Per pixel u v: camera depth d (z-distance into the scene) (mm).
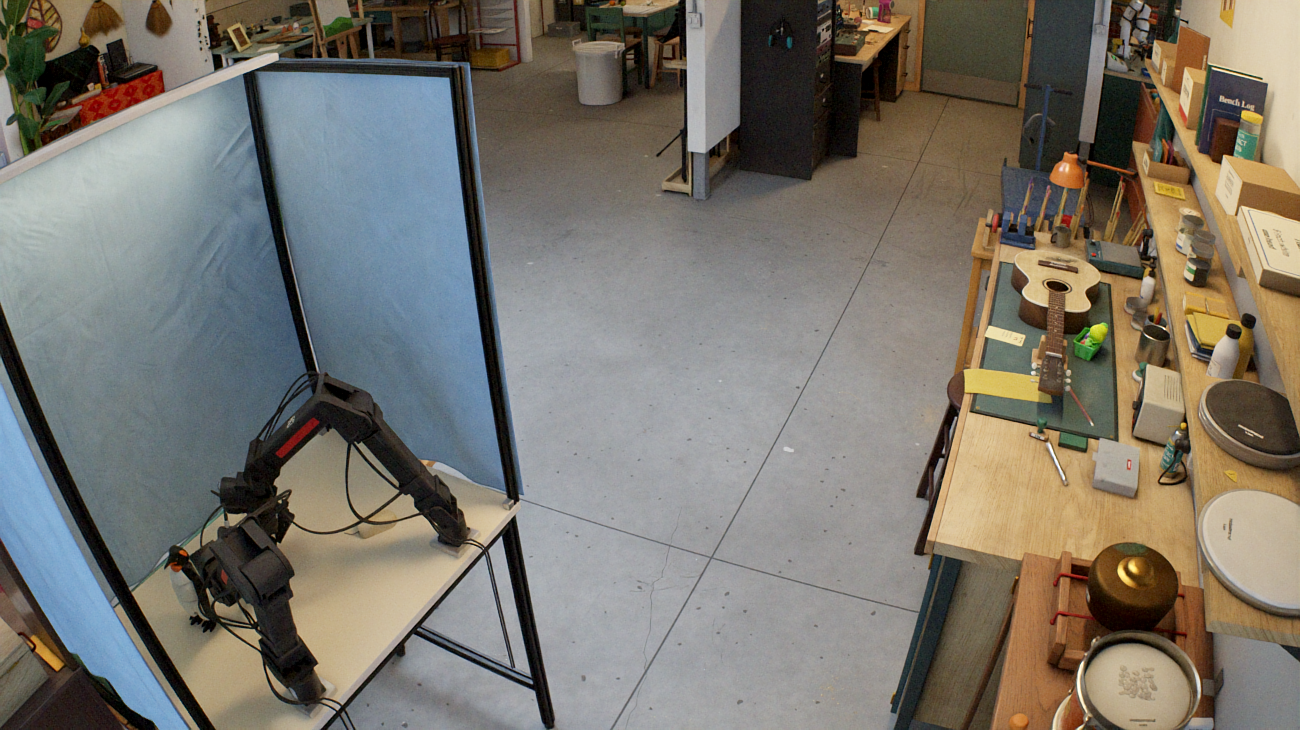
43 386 1353
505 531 1927
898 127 7012
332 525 1822
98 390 1478
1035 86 5398
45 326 1332
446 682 2483
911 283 4628
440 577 1697
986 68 7615
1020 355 2406
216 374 1775
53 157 1275
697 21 4970
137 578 1624
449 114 1480
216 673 1441
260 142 1712
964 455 2040
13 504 1039
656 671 2532
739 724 2353
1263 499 1021
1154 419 1995
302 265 1902
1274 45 1589
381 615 1603
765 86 5724
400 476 1638
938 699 2118
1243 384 1239
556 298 4550
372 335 1893
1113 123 5713
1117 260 2836
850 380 3852
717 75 5369
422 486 1663
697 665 2549
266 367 1916
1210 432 1169
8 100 5393
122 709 1706
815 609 2728
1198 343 1575
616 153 6470
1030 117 5924
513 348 4137
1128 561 1399
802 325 4268
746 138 5976
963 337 3586
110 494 1533
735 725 2351
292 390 2008
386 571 1707
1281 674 1023
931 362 3960
